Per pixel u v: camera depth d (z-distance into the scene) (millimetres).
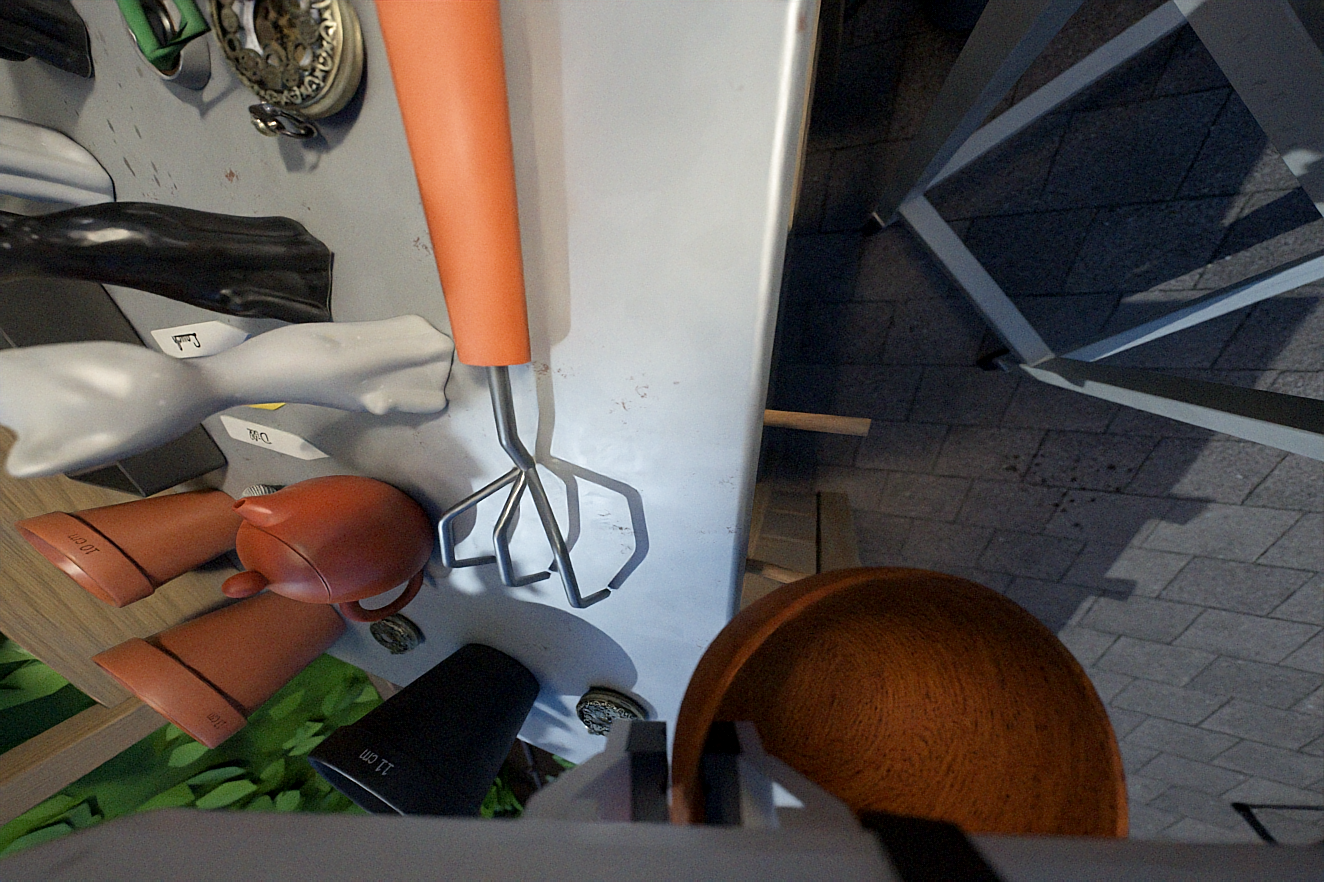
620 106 99
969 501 897
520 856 54
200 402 98
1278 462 679
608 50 95
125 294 231
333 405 137
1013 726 116
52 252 106
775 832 58
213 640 304
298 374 116
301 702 670
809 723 128
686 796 75
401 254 146
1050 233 644
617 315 127
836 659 136
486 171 101
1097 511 814
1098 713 102
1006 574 948
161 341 239
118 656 277
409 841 57
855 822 67
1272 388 639
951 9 536
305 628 346
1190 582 816
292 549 173
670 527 164
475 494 168
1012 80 273
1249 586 782
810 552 764
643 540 173
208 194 167
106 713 353
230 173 157
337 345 125
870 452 923
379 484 210
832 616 133
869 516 1003
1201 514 754
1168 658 906
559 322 135
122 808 493
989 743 118
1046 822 103
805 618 132
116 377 84
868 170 687
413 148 98
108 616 346
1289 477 683
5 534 293
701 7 85
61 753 322
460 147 96
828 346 846
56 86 168
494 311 118
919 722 128
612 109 100
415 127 95
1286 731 890
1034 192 629
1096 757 102
